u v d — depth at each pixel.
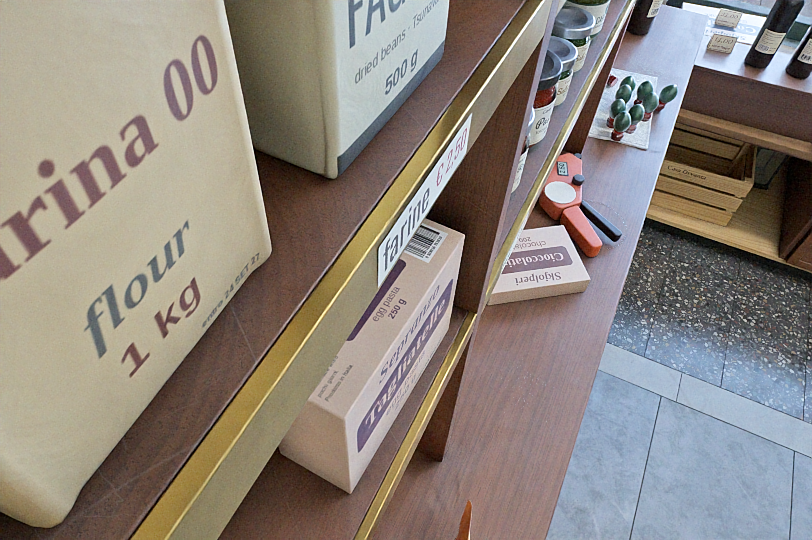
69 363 0.117
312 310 0.177
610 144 1.312
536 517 0.803
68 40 0.092
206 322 0.164
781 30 1.779
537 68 0.361
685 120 1.981
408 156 0.224
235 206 0.156
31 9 0.085
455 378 0.660
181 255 0.139
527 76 0.363
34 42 0.087
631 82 1.353
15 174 0.091
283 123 0.202
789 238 2.185
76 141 0.099
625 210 1.183
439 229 0.446
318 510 0.440
